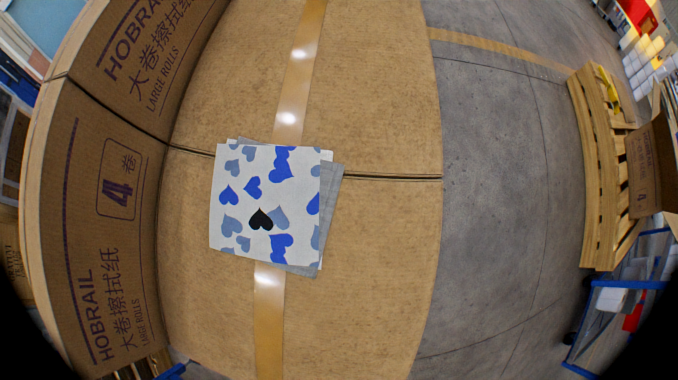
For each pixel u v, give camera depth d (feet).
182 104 1.215
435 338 1.367
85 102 0.447
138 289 0.509
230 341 0.591
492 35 3.166
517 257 1.700
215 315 0.672
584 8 4.725
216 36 1.443
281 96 1.202
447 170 2.298
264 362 0.536
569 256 1.397
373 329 0.677
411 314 0.703
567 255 1.425
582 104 2.240
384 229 0.911
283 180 1.007
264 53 1.341
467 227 1.999
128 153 0.750
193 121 1.162
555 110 2.527
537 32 3.316
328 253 0.875
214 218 0.923
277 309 0.733
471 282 1.683
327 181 1.009
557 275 1.319
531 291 1.363
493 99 2.646
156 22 0.870
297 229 0.913
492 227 1.952
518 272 1.590
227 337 0.604
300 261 0.849
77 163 0.376
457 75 2.812
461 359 1.057
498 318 1.304
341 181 1.013
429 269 0.809
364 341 0.641
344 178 1.029
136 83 0.802
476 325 1.343
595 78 1.809
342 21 1.433
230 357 0.518
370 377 0.492
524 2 3.790
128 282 0.460
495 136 2.426
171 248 0.831
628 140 1.036
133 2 0.642
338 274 0.828
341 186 1.004
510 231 1.885
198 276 0.777
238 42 1.395
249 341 0.613
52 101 0.262
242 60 1.326
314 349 0.619
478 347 1.109
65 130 0.317
